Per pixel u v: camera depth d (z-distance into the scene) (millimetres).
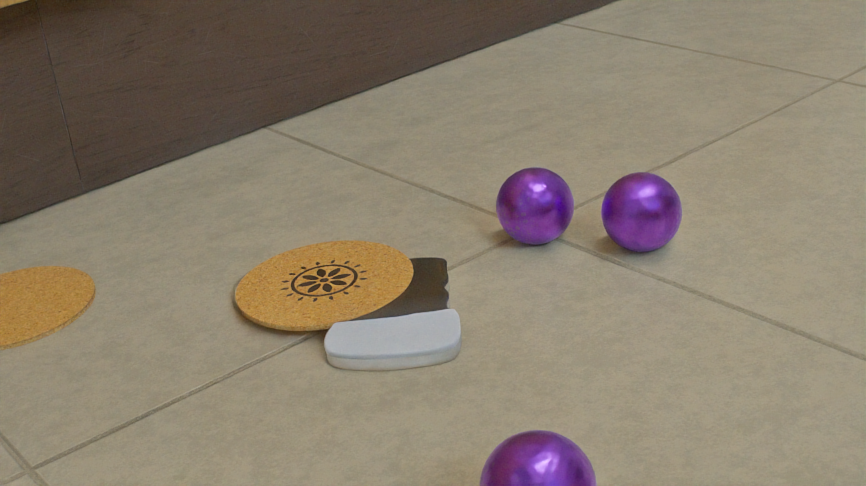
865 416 477
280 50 872
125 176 821
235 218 739
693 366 527
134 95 808
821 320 548
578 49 968
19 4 740
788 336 540
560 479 410
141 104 813
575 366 539
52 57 764
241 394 552
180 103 832
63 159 788
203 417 538
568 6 1046
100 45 782
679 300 582
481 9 983
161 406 550
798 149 731
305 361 572
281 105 886
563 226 640
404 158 796
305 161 813
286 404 540
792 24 965
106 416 548
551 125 819
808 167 705
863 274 582
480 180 746
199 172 818
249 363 577
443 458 489
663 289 593
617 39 981
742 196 680
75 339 620
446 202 722
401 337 562
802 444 466
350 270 633
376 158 802
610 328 566
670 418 494
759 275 594
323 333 595
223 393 555
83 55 777
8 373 595
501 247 658
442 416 516
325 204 741
